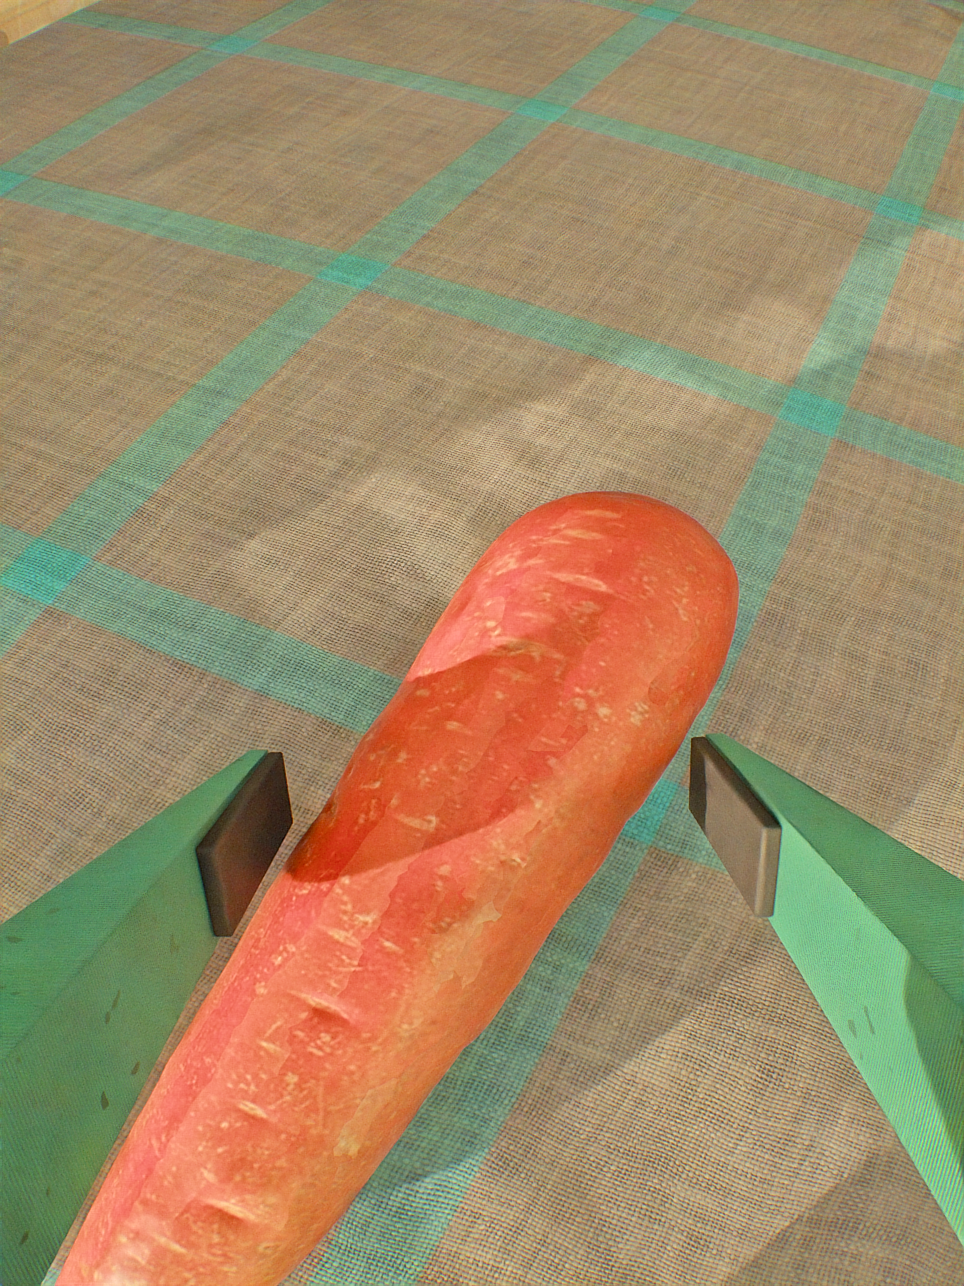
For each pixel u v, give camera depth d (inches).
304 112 8.96
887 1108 2.26
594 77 9.79
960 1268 3.97
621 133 9.09
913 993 2.14
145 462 6.28
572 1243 3.98
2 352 6.80
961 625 6.01
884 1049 2.30
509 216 8.08
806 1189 4.16
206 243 7.63
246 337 7.00
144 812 4.99
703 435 6.74
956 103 10.29
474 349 7.06
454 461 6.44
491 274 7.59
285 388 6.72
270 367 6.83
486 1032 4.50
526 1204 4.07
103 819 4.95
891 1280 3.93
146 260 7.47
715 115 9.49
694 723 5.50
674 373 7.07
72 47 9.65
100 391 6.62
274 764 4.26
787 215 8.46
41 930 2.45
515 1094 4.35
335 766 5.21
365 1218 3.99
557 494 6.34
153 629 5.59
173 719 5.29
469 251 7.75
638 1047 4.50
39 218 7.76
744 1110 4.36
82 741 5.18
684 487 6.45
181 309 7.14
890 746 5.50
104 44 9.71
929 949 2.17
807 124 9.57
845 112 9.83
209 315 7.12
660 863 5.04
